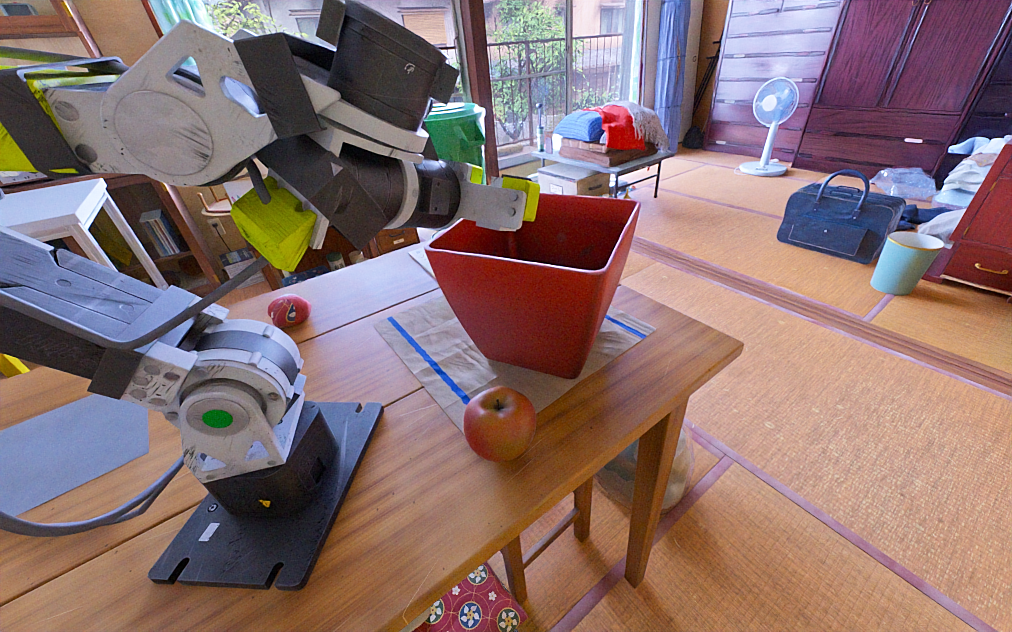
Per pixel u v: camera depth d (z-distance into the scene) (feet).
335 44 0.663
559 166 10.177
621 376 1.506
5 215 4.020
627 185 8.896
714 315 5.569
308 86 0.610
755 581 2.863
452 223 1.038
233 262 7.054
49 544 1.112
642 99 12.444
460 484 1.177
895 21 8.439
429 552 1.023
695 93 14.217
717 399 4.297
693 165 11.882
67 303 0.766
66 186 4.959
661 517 3.291
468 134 7.811
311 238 0.727
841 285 5.971
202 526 1.092
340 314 2.014
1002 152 4.870
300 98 0.608
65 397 1.628
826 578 2.847
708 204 9.134
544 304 1.230
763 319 5.415
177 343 0.862
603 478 3.469
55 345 0.750
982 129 8.043
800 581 2.843
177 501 1.197
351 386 1.565
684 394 1.438
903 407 4.040
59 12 4.990
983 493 3.271
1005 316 5.120
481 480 1.183
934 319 5.162
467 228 1.526
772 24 10.556
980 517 3.119
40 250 0.806
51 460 1.358
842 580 2.830
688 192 9.912
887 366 4.527
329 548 1.049
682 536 3.153
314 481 1.148
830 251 6.699
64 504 1.215
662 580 2.908
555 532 2.789
